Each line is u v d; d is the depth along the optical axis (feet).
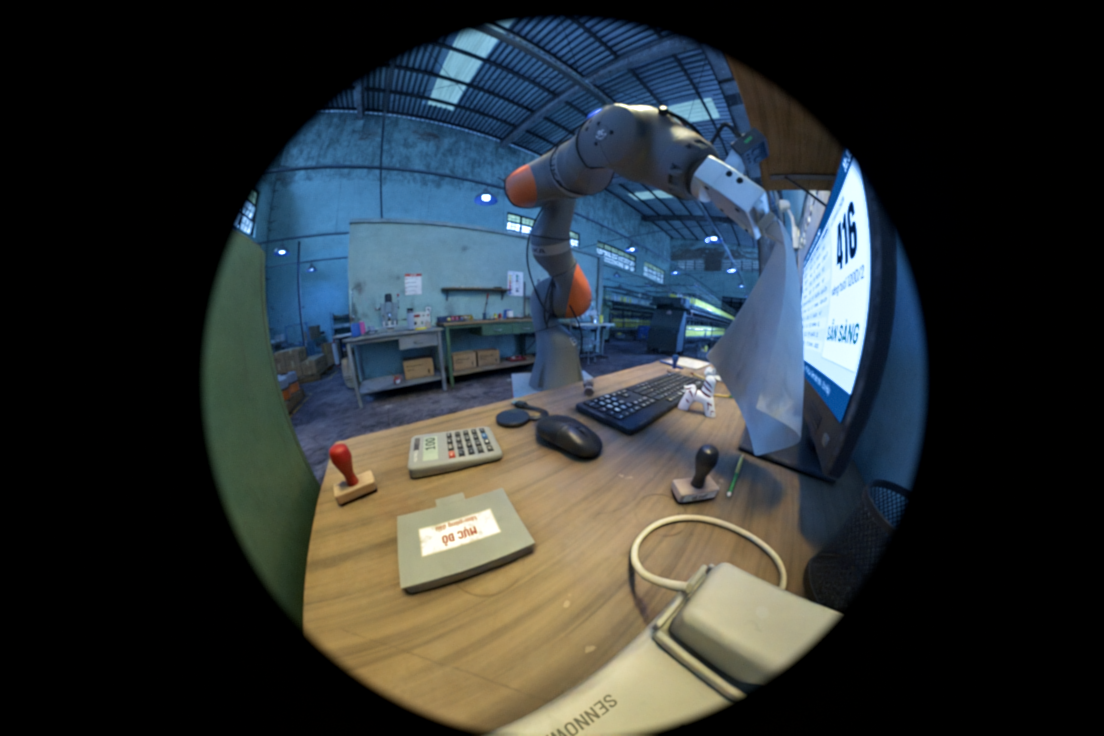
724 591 0.213
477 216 26.269
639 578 0.431
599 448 0.958
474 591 0.382
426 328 7.626
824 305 0.628
